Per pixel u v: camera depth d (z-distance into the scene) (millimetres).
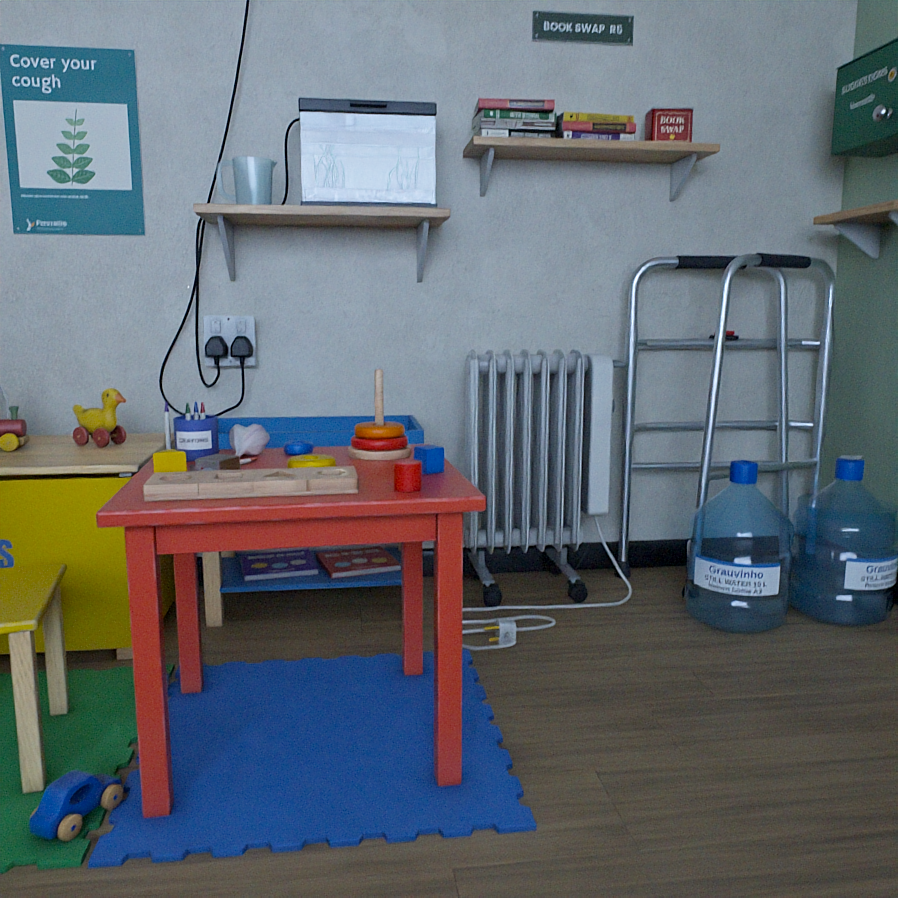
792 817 1108
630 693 1473
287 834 1055
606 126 1875
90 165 1866
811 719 1379
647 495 2191
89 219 1885
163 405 1982
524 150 1888
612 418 2141
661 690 1485
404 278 2009
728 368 2162
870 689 1490
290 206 1735
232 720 1352
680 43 2005
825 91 2074
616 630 1768
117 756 1241
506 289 2048
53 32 1817
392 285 2008
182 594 1417
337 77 1912
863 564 1738
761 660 1615
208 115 1888
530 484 2141
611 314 2095
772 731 1338
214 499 1052
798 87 2063
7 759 1232
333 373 2024
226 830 1063
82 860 1011
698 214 2082
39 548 1541
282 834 1055
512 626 1677
